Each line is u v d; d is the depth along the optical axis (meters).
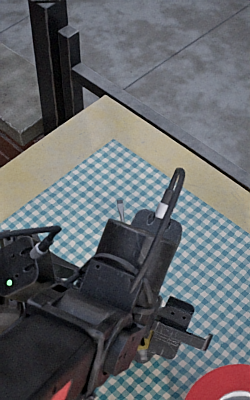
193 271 0.779
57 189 0.859
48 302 0.454
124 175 0.872
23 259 0.569
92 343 0.431
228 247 0.800
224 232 0.814
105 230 0.540
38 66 1.211
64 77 1.188
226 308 0.748
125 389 0.688
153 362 0.707
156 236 0.503
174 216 0.830
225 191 0.856
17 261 0.572
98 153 0.896
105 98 0.965
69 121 0.937
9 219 0.830
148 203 0.844
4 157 1.542
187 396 0.624
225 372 0.639
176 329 0.629
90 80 1.136
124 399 0.681
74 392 0.425
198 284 0.768
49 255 0.583
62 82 1.205
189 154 0.896
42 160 0.892
